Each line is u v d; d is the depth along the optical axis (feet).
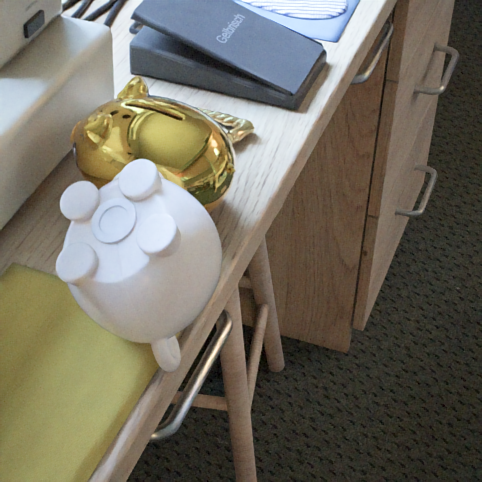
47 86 2.568
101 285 2.094
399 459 5.196
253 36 3.078
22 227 2.554
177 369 2.253
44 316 2.322
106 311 2.113
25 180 2.540
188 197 2.184
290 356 5.691
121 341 2.274
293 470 5.122
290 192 5.232
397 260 6.314
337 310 5.567
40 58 2.659
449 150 7.190
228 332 2.651
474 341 5.827
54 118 2.605
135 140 2.409
